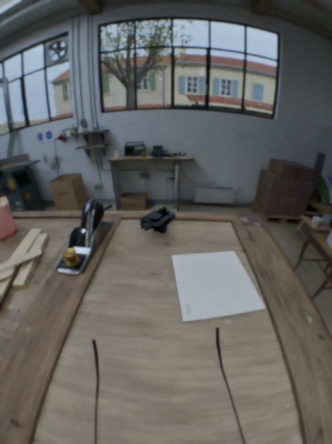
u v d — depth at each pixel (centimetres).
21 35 117.5
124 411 12.3
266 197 214.7
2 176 194.0
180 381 15.0
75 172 249.6
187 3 113.0
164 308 22.7
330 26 82.2
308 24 99.7
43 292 22.9
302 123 187.6
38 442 7.8
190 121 205.0
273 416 10.7
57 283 24.6
